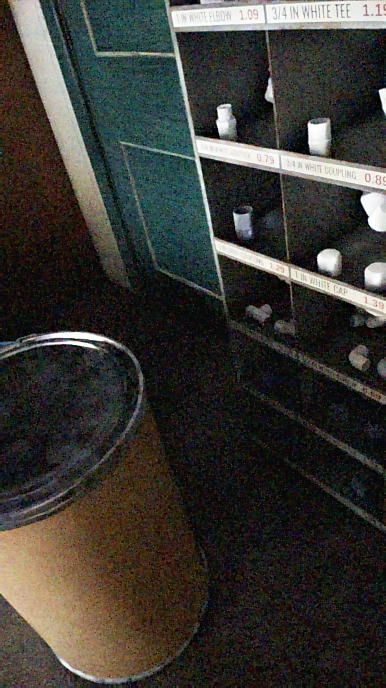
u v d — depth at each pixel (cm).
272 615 117.3
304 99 82.2
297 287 100.0
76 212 229.6
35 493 74.7
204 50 91.2
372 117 91.8
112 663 106.1
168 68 137.9
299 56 78.1
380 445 111.1
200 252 176.5
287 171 83.3
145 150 169.2
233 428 161.9
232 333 125.5
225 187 106.3
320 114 85.9
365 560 122.6
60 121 200.2
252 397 141.4
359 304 86.8
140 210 190.9
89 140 186.8
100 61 159.6
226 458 153.6
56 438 81.9
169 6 84.0
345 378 100.3
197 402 173.8
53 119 203.8
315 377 117.5
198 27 81.3
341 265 92.9
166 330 208.8
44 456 79.4
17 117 199.2
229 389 175.5
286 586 121.7
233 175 106.5
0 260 215.7
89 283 247.5
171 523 99.6
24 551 78.5
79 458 78.1
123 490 82.8
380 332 110.0
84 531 80.2
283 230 109.7
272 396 130.4
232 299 120.7
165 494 96.4
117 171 187.8
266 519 136.0
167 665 112.9
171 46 134.3
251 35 96.4
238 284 120.1
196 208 164.5
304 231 94.8
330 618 114.2
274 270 99.0
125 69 152.2
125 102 161.2
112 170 190.3
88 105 178.2
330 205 96.9
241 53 96.5
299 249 95.9
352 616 113.5
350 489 129.5
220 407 169.9
